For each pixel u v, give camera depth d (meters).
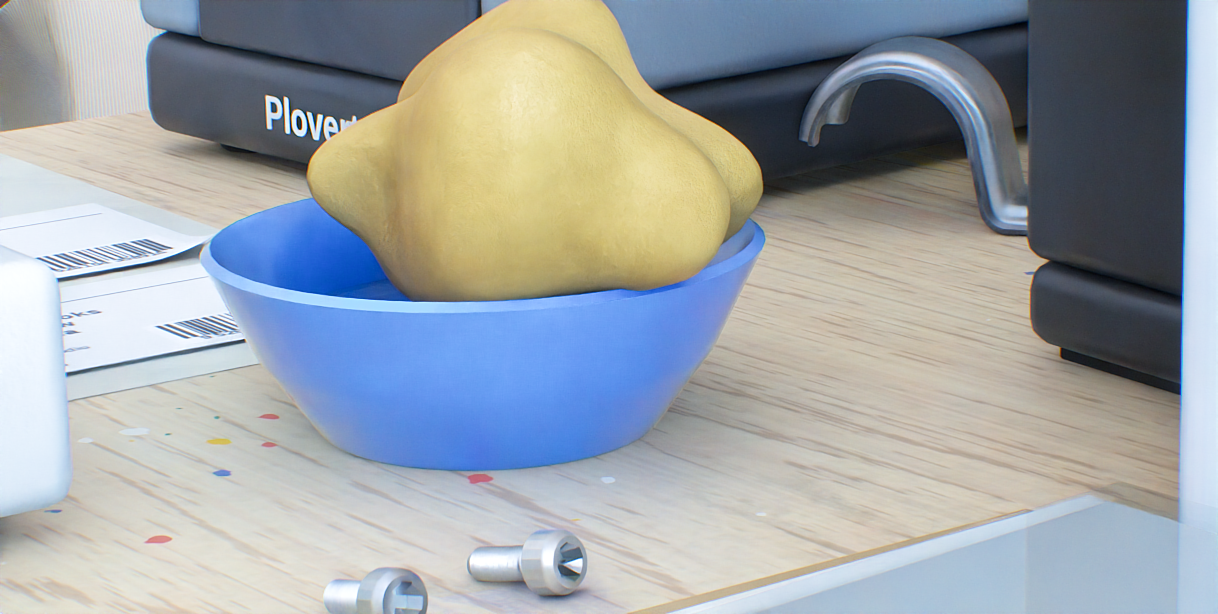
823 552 0.379
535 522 0.392
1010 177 0.535
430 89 0.392
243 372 0.460
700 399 0.441
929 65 0.529
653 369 0.409
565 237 0.389
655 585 0.369
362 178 0.414
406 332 0.395
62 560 0.383
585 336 0.398
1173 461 0.409
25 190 0.580
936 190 0.562
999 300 0.488
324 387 0.408
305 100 0.571
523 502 0.400
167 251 0.528
